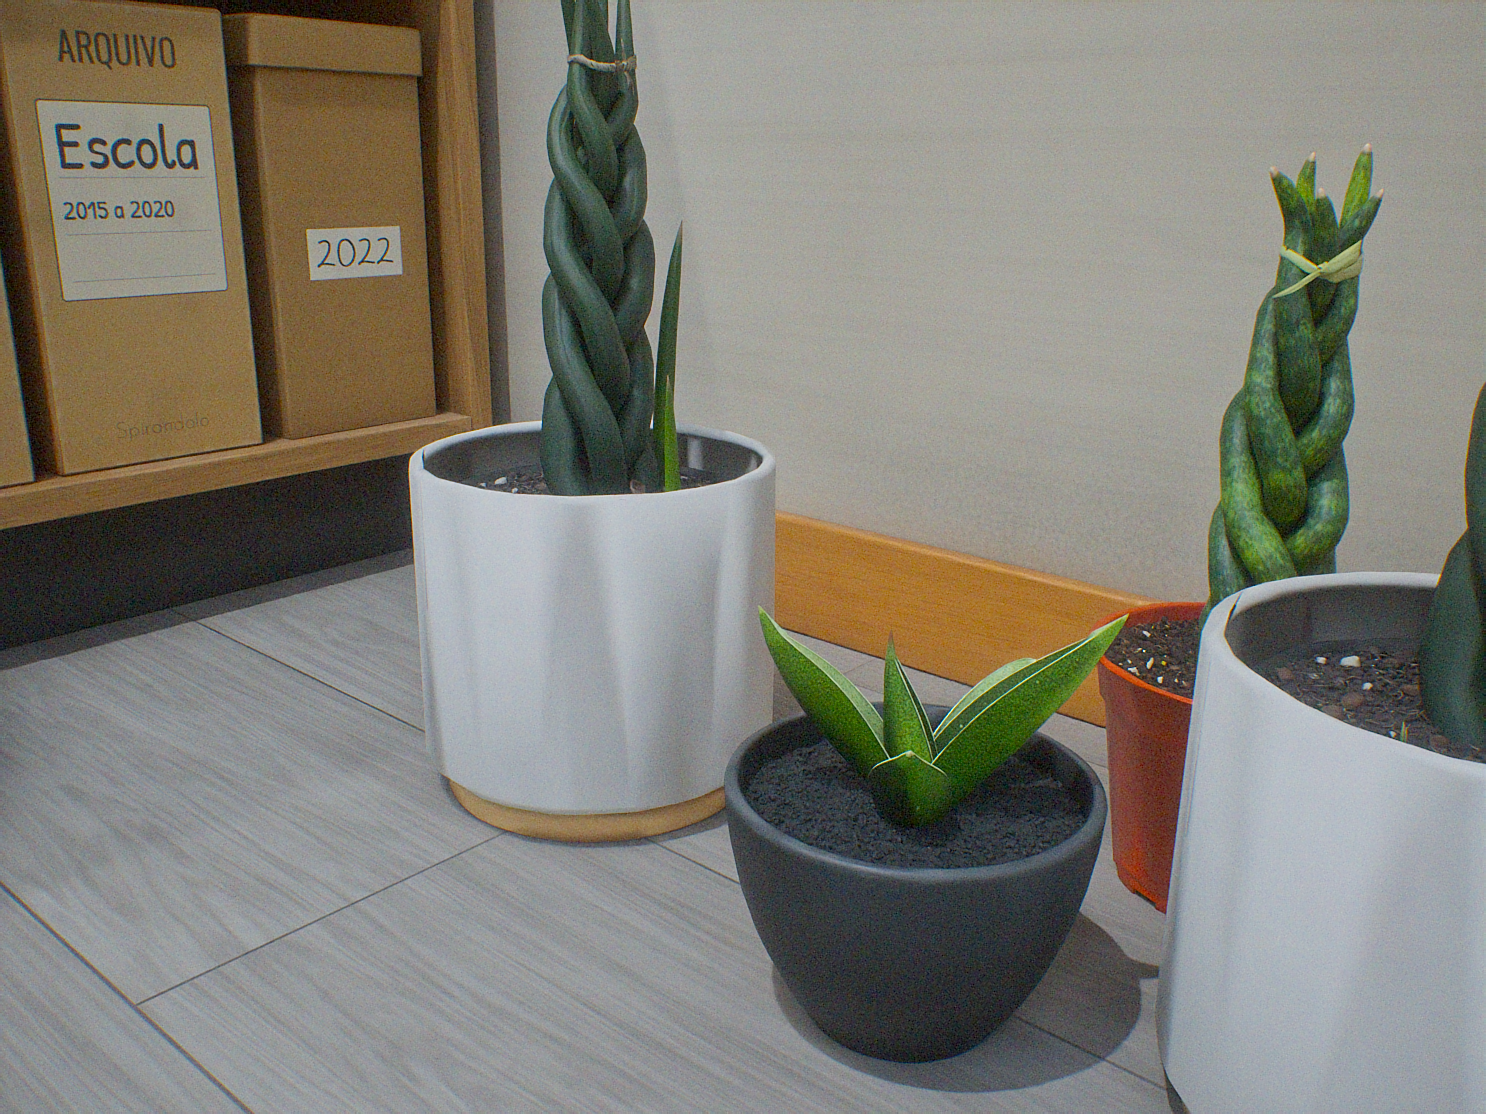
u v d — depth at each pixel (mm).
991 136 626
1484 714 330
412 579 852
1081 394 624
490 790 522
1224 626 358
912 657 711
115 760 595
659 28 749
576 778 510
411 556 900
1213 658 339
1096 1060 406
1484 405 321
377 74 794
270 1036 412
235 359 760
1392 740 287
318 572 863
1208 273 571
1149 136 576
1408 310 522
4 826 536
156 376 728
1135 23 569
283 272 773
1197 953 349
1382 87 511
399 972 444
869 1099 388
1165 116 569
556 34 805
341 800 561
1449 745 327
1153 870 482
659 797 521
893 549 703
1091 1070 401
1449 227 506
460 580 502
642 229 532
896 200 669
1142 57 570
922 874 354
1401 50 504
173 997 430
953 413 674
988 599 670
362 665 709
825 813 408
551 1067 399
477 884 498
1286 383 445
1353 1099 306
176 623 767
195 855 516
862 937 365
